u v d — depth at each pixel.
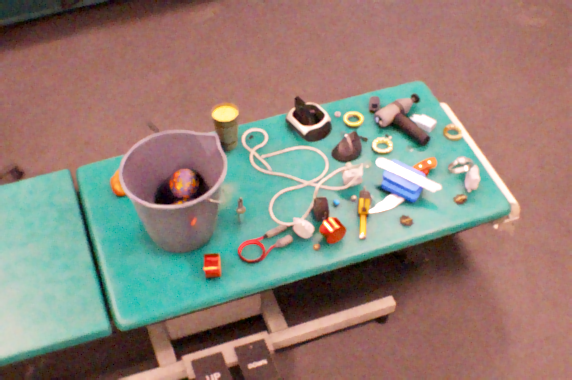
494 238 3.286
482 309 3.062
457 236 3.294
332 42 4.113
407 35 4.153
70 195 2.692
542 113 3.773
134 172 2.482
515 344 2.959
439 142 2.854
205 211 2.395
